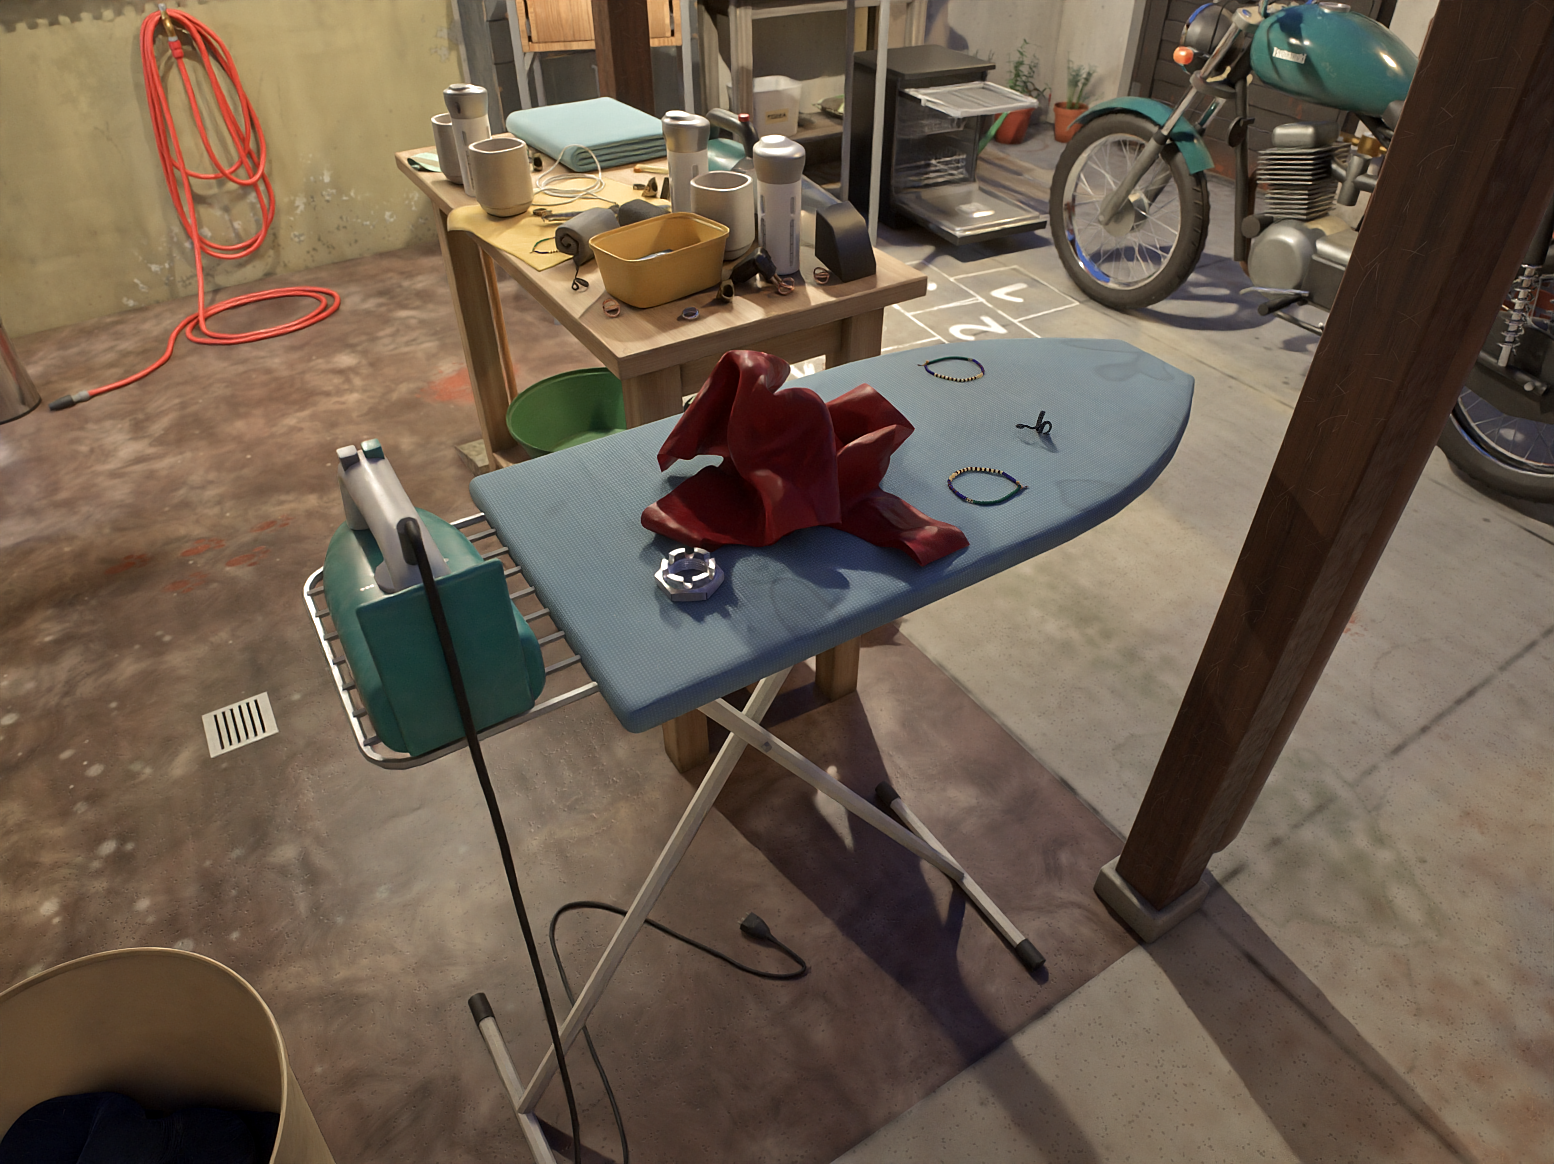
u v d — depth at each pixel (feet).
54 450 8.214
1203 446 8.201
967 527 2.610
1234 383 9.068
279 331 9.859
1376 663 6.180
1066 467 2.838
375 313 10.274
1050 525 2.628
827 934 4.746
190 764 5.544
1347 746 5.645
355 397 8.865
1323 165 7.763
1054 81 15.723
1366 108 7.131
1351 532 3.177
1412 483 3.241
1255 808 5.309
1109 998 4.478
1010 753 5.626
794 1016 4.425
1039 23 14.962
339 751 5.630
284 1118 2.834
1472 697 5.940
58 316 10.116
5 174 9.170
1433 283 2.576
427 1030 4.360
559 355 9.476
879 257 4.398
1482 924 4.729
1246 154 8.430
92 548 7.131
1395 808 5.294
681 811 5.315
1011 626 6.462
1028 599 6.673
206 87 9.719
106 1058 3.435
